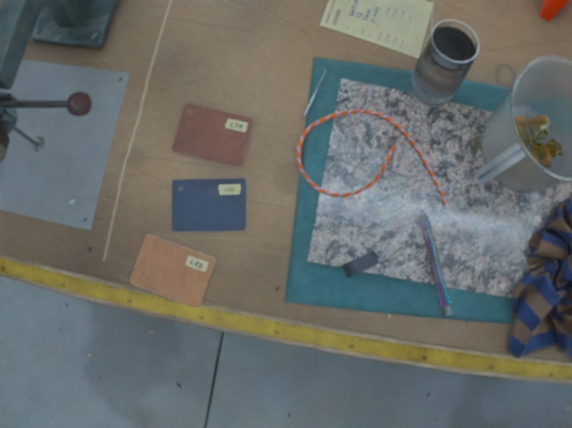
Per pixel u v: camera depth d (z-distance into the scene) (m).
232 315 0.758
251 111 0.799
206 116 0.796
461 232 0.772
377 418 1.563
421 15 0.822
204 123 0.794
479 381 1.577
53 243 0.771
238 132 0.792
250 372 1.582
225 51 0.813
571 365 0.747
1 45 0.612
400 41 0.815
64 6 0.734
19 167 0.787
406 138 0.791
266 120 0.798
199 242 0.773
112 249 0.771
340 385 1.577
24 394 1.564
